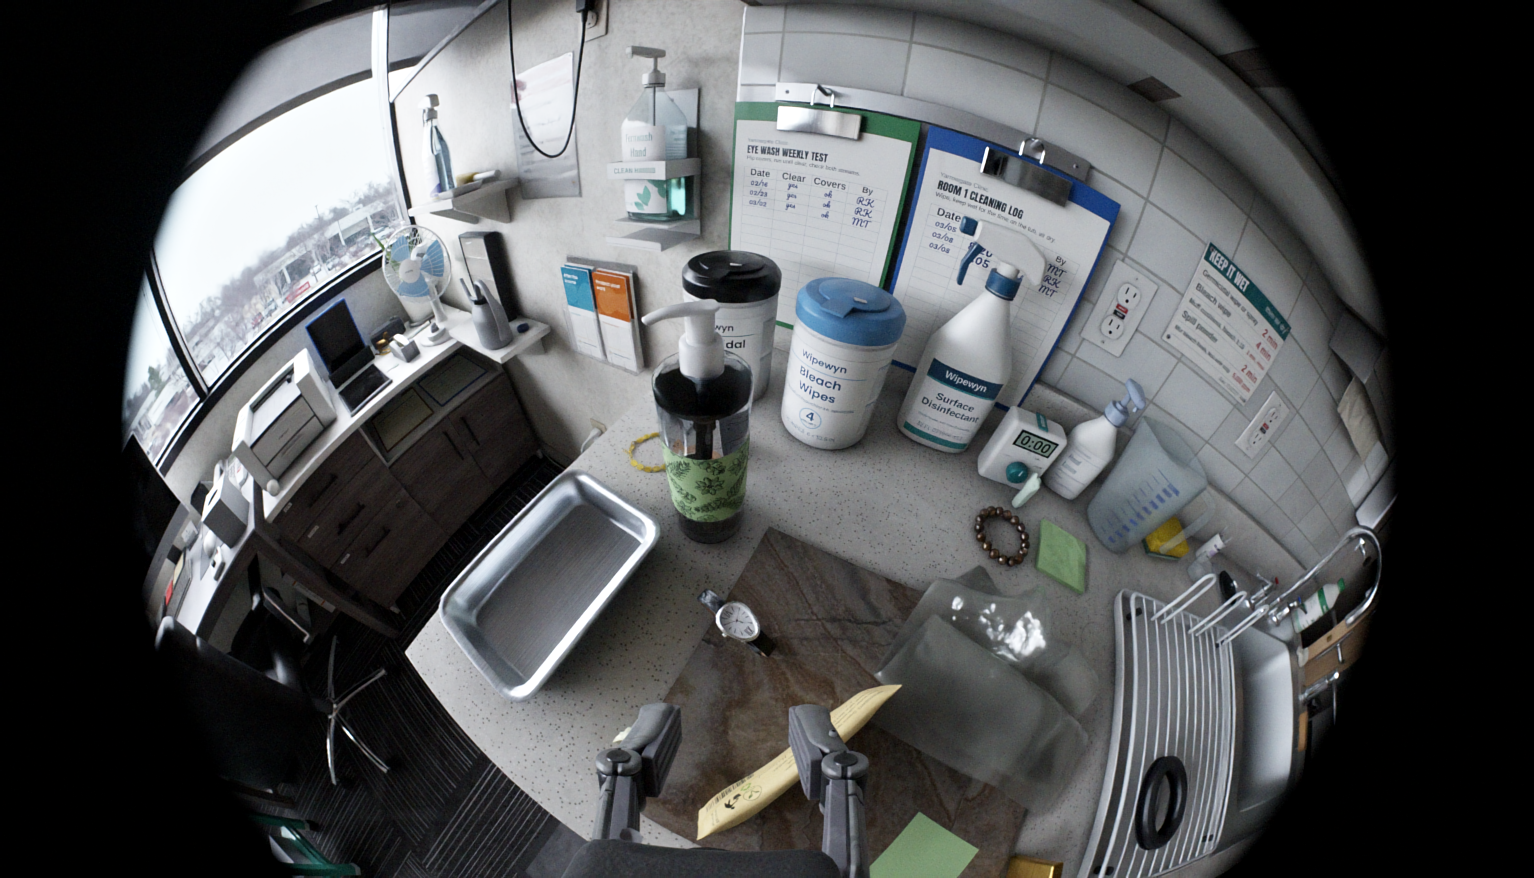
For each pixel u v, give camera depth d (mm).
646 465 388
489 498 1319
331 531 596
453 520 1093
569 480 326
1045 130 220
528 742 186
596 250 618
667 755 78
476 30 295
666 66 331
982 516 356
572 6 264
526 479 1411
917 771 193
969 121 252
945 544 344
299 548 683
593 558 305
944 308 401
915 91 261
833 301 311
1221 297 184
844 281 347
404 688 708
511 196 606
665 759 76
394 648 791
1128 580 303
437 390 1033
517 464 1348
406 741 579
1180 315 238
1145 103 123
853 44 245
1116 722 181
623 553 313
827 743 77
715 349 204
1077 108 181
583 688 227
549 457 1507
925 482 400
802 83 295
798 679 248
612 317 679
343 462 621
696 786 185
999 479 400
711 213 478
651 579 301
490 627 243
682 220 459
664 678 243
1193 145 112
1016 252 263
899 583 310
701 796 180
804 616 286
